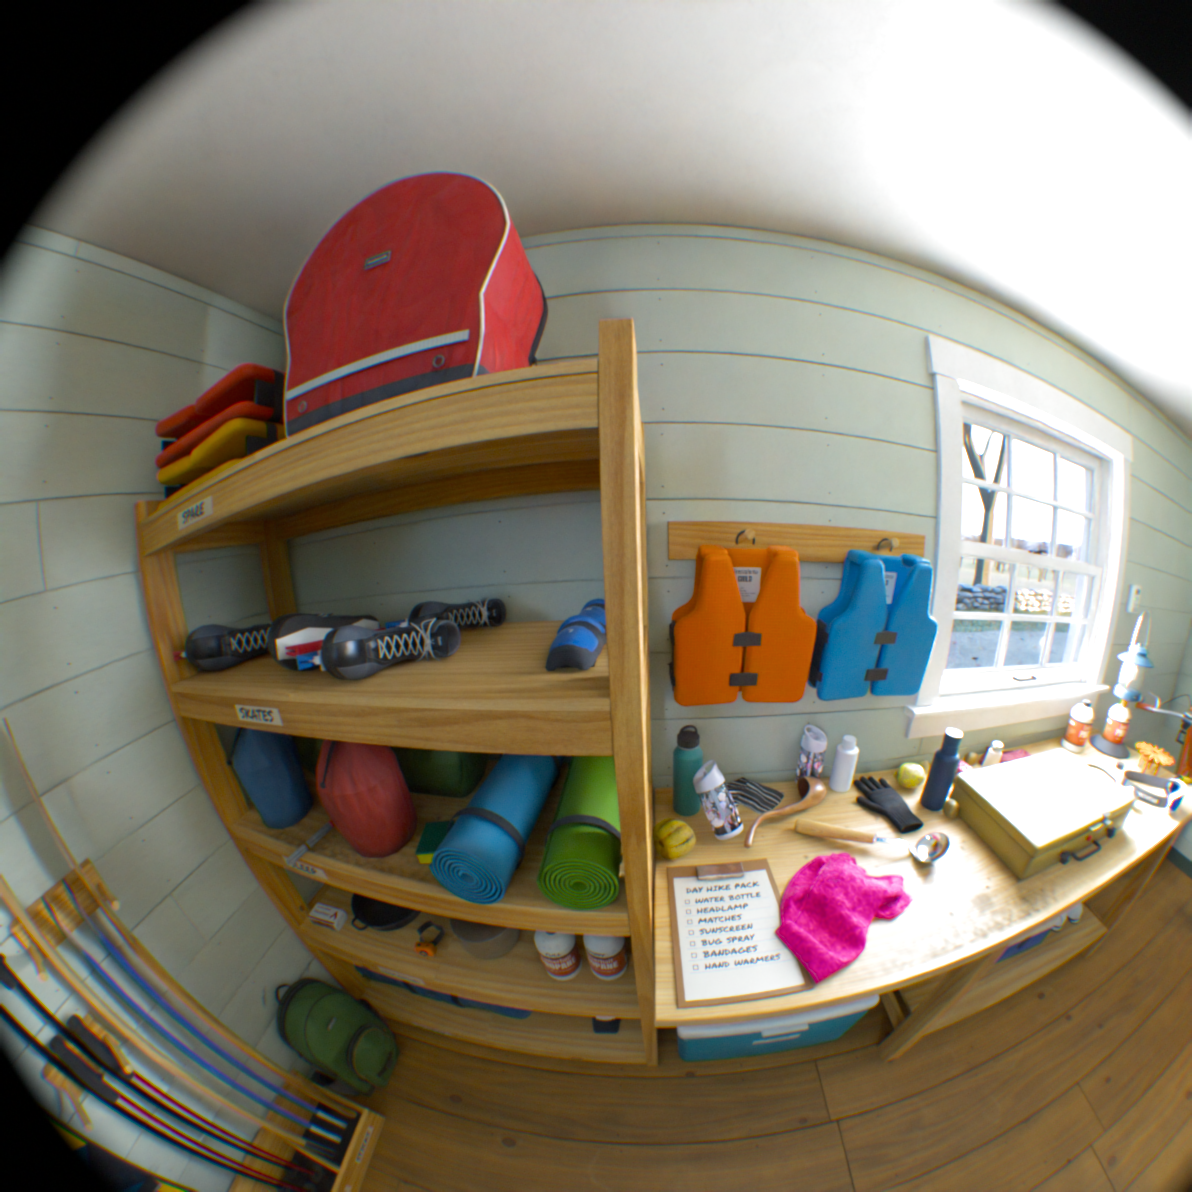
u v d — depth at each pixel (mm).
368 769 585
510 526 851
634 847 505
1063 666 1005
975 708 936
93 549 246
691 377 748
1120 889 886
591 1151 543
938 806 799
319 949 743
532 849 692
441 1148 461
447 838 533
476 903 558
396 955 719
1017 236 338
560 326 705
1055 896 449
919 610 773
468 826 557
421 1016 839
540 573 884
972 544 886
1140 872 596
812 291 663
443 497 772
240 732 558
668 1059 856
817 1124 572
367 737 462
